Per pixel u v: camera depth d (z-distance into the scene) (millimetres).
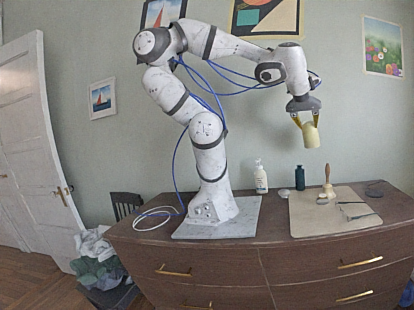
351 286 611
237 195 777
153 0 448
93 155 560
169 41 290
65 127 434
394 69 882
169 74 361
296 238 485
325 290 585
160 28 258
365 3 737
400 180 1088
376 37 809
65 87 375
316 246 511
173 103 377
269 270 501
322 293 587
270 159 870
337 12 729
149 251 386
